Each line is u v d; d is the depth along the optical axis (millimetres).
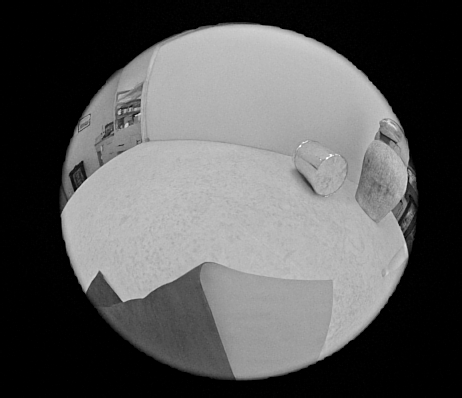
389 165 113
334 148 408
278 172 339
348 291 87
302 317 75
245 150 467
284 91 327
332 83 203
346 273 113
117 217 145
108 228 121
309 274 122
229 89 370
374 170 181
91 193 168
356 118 259
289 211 214
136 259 106
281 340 55
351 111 251
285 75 270
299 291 104
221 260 134
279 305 92
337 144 391
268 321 77
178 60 233
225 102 416
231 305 92
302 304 90
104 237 105
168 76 310
